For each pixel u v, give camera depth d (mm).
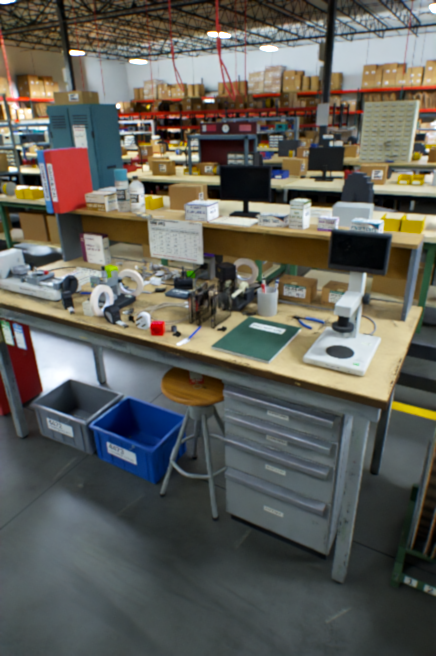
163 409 2300
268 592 1629
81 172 2318
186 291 1998
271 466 1635
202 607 1585
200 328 1679
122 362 3202
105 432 2141
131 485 2122
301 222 1792
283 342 1530
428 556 1624
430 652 1436
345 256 1389
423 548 1646
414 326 1652
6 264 2100
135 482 2139
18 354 2638
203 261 2156
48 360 3254
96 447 2257
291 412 1452
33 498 2063
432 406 2638
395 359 1434
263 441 1609
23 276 2104
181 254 2085
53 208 2252
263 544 1813
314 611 1563
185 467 2223
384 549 1779
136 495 2065
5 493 2094
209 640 1484
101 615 1567
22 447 2389
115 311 1713
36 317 1889
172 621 1543
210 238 2169
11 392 2317
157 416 2340
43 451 2356
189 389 1784
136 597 1624
